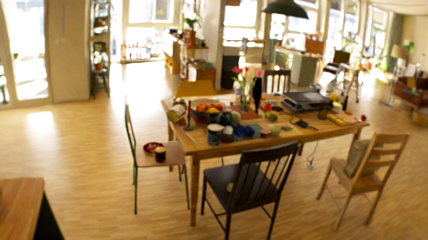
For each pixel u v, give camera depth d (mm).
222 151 1631
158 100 4300
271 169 2696
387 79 7757
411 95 4790
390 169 1645
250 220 2006
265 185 1734
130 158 2705
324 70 6377
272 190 1626
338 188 2392
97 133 3133
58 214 1788
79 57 3778
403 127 3989
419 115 4152
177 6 6572
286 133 1841
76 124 3304
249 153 1326
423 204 2059
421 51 8993
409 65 6403
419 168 2690
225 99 2389
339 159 2069
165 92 4681
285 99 2369
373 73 8861
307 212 2087
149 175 2470
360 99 5298
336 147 3190
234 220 2002
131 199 2128
